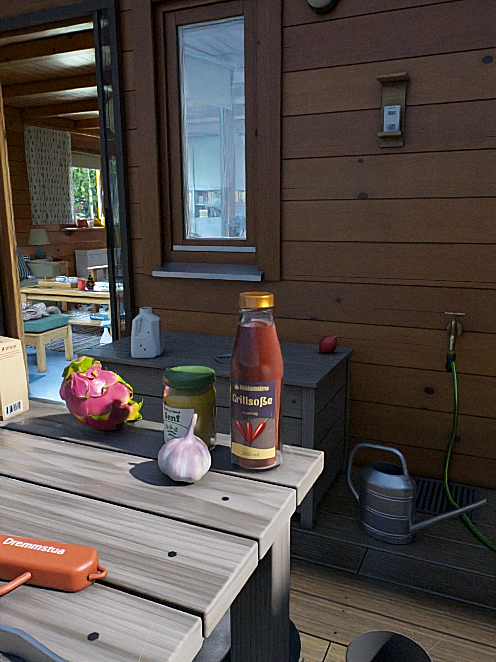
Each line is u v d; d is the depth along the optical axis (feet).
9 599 1.281
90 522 1.601
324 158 7.407
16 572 1.323
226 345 7.680
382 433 7.807
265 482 1.857
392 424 7.721
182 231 8.692
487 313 6.934
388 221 7.219
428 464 7.618
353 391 7.867
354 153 7.232
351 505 6.919
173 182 8.580
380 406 7.744
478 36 6.403
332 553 5.948
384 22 6.786
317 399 6.171
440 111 6.717
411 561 5.805
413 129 6.881
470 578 5.528
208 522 1.598
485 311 6.939
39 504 1.703
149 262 8.805
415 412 7.554
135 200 8.769
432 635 4.774
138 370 7.031
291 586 5.417
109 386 2.181
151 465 1.964
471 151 6.661
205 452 1.834
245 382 1.826
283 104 7.497
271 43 7.341
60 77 17.101
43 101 20.646
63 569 1.290
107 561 1.420
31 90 17.660
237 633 2.062
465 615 5.011
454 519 6.604
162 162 8.526
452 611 5.062
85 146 25.372
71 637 1.164
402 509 5.997
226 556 1.437
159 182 8.616
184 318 8.811
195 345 7.692
